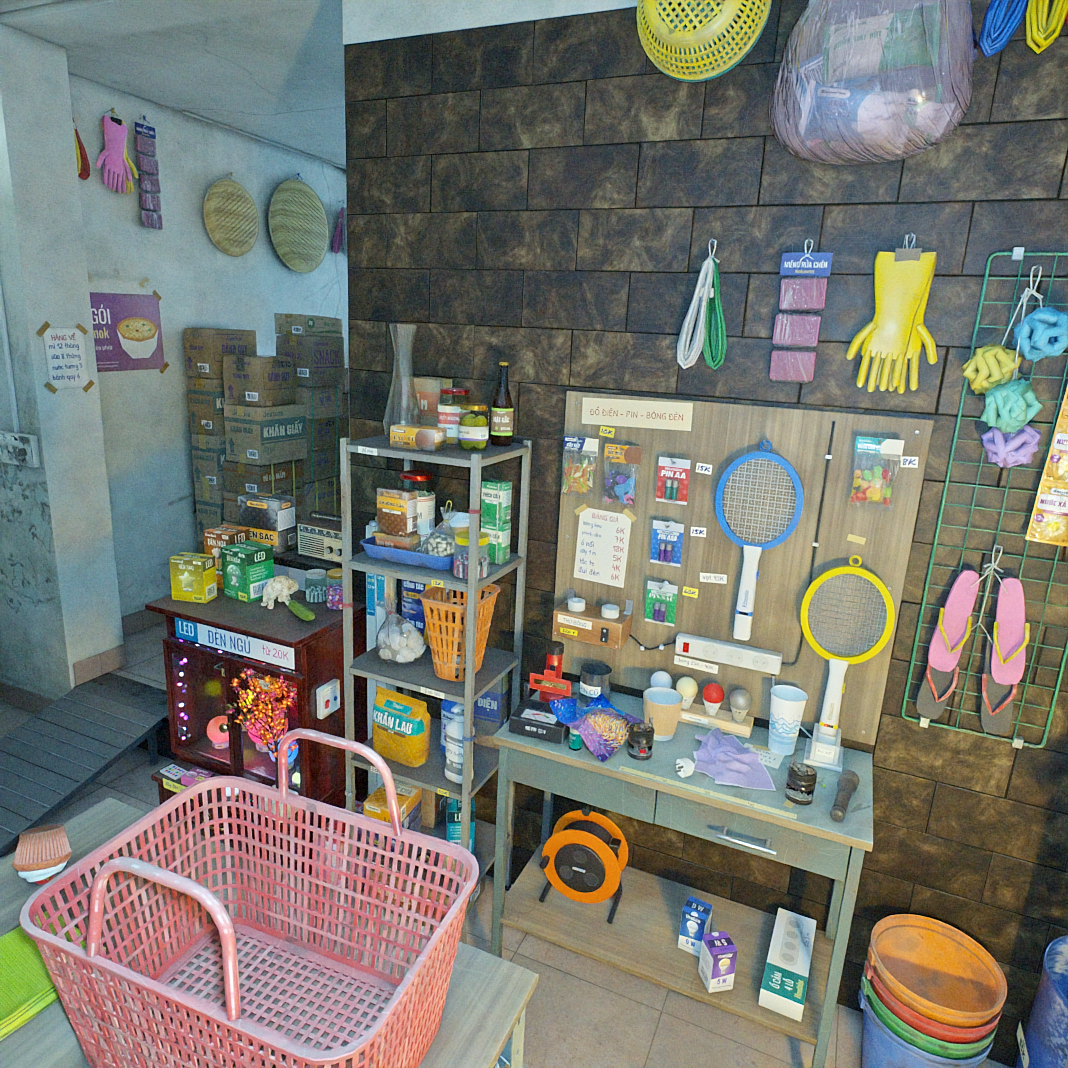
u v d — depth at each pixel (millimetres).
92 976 739
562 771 1856
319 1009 912
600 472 2034
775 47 1674
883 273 1646
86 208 3306
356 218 2206
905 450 1716
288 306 4528
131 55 2895
